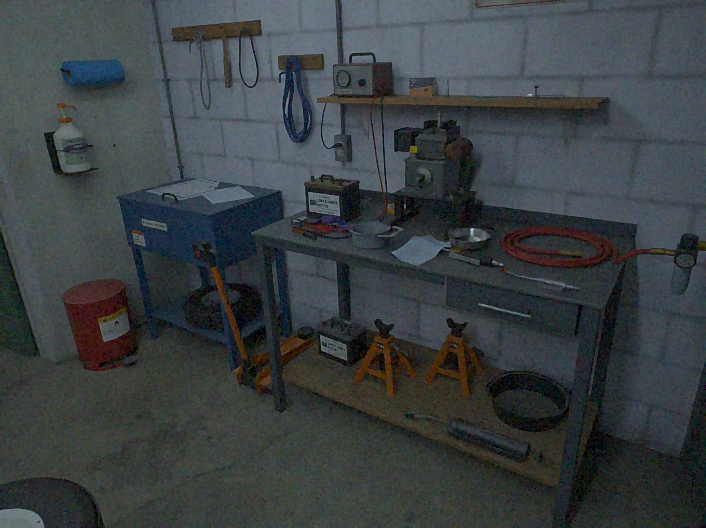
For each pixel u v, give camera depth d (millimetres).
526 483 1922
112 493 1953
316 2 2229
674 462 1990
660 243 1793
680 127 1648
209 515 1842
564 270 1582
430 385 2198
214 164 2945
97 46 2675
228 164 2880
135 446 2186
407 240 1885
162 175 3144
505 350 2285
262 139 2673
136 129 2944
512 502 1845
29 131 2477
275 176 2710
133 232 2720
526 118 1903
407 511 1826
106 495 1945
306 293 2877
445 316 2404
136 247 2754
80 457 2138
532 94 1778
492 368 2296
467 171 1974
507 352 2283
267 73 2509
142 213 2614
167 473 2037
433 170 1862
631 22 1627
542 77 1826
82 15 2585
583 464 1998
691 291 1789
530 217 2002
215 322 2704
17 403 2496
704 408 1514
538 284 1476
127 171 2945
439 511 1821
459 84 2000
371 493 1906
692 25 1546
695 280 1771
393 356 2417
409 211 2120
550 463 1763
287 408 2383
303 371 2330
